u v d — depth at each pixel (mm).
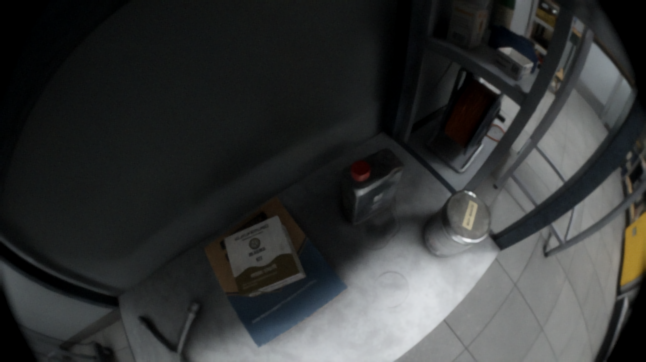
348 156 581
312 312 341
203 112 297
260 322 336
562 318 292
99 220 262
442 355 413
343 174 362
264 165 476
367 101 515
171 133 283
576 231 459
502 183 623
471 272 373
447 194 485
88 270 287
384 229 460
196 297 410
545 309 362
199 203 432
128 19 117
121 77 166
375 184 347
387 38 382
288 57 312
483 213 316
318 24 288
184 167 345
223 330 367
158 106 237
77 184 189
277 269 334
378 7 306
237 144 388
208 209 464
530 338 327
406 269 406
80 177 190
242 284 324
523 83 271
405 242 438
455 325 457
